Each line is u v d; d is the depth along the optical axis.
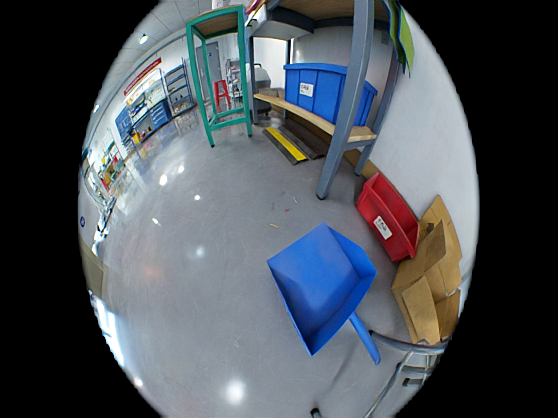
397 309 0.192
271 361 0.177
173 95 2.249
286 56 0.636
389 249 0.301
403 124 0.249
